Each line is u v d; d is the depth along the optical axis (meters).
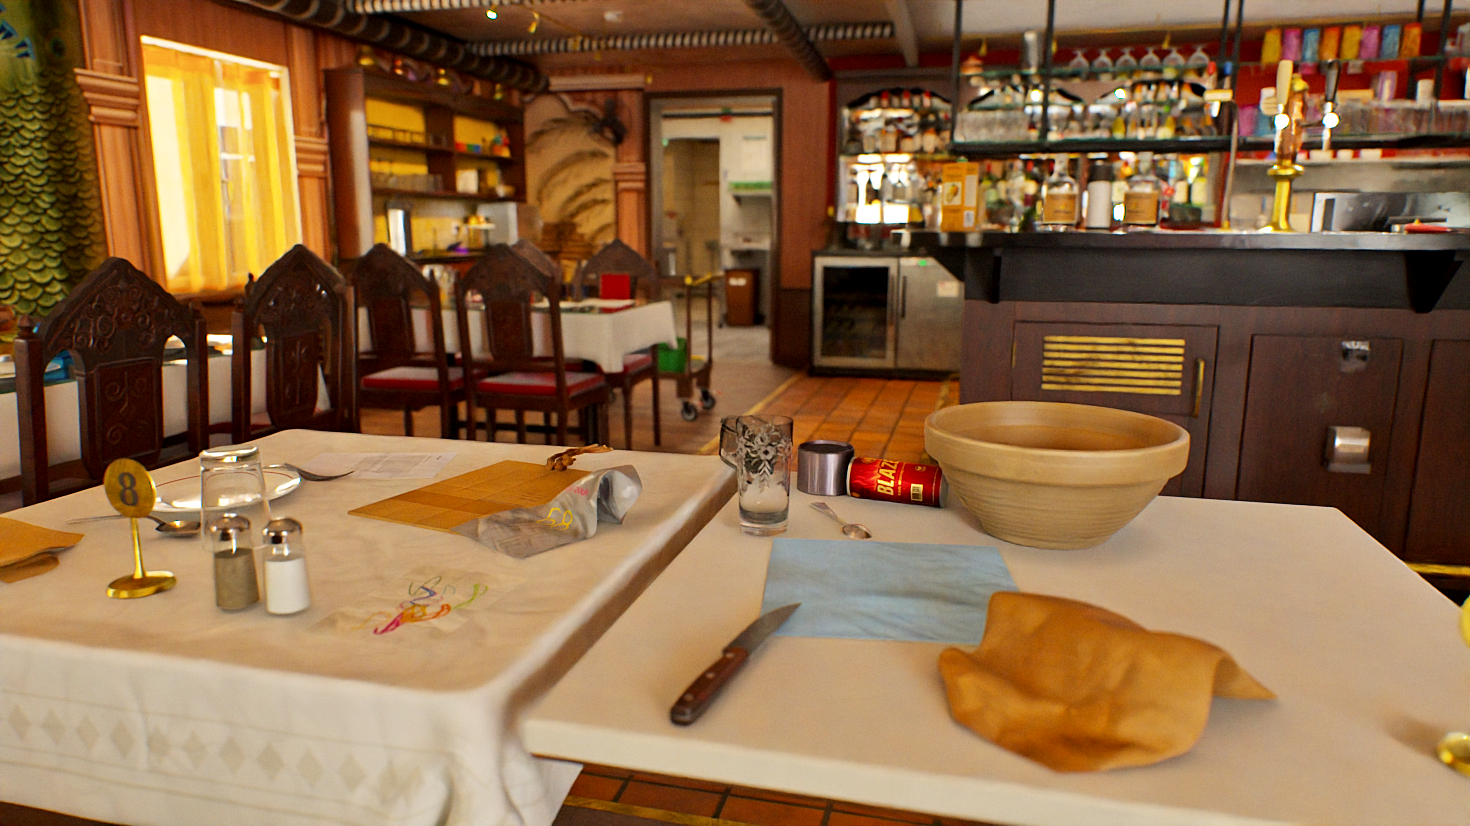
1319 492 2.755
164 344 2.159
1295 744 0.668
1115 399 2.857
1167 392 2.811
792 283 7.596
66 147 4.018
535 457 1.472
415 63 6.394
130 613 0.885
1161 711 0.648
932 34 6.341
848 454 1.275
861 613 0.887
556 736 0.694
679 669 0.777
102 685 0.800
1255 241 2.482
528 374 4.033
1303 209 6.602
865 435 5.145
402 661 0.788
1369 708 0.718
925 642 0.829
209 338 2.829
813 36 6.029
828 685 0.751
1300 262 2.670
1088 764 0.635
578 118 7.784
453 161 6.463
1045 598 0.784
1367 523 2.739
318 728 0.754
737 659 0.764
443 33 6.354
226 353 2.690
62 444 2.170
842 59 7.195
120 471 0.924
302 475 1.344
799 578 0.973
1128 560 1.033
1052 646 0.734
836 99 7.258
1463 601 2.762
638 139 7.693
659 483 1.331
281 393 2.587
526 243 4.918
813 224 7.471
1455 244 2.375
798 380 6.952
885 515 1.190
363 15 5.388
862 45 6.737
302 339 2.636
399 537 1.100
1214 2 5.416
